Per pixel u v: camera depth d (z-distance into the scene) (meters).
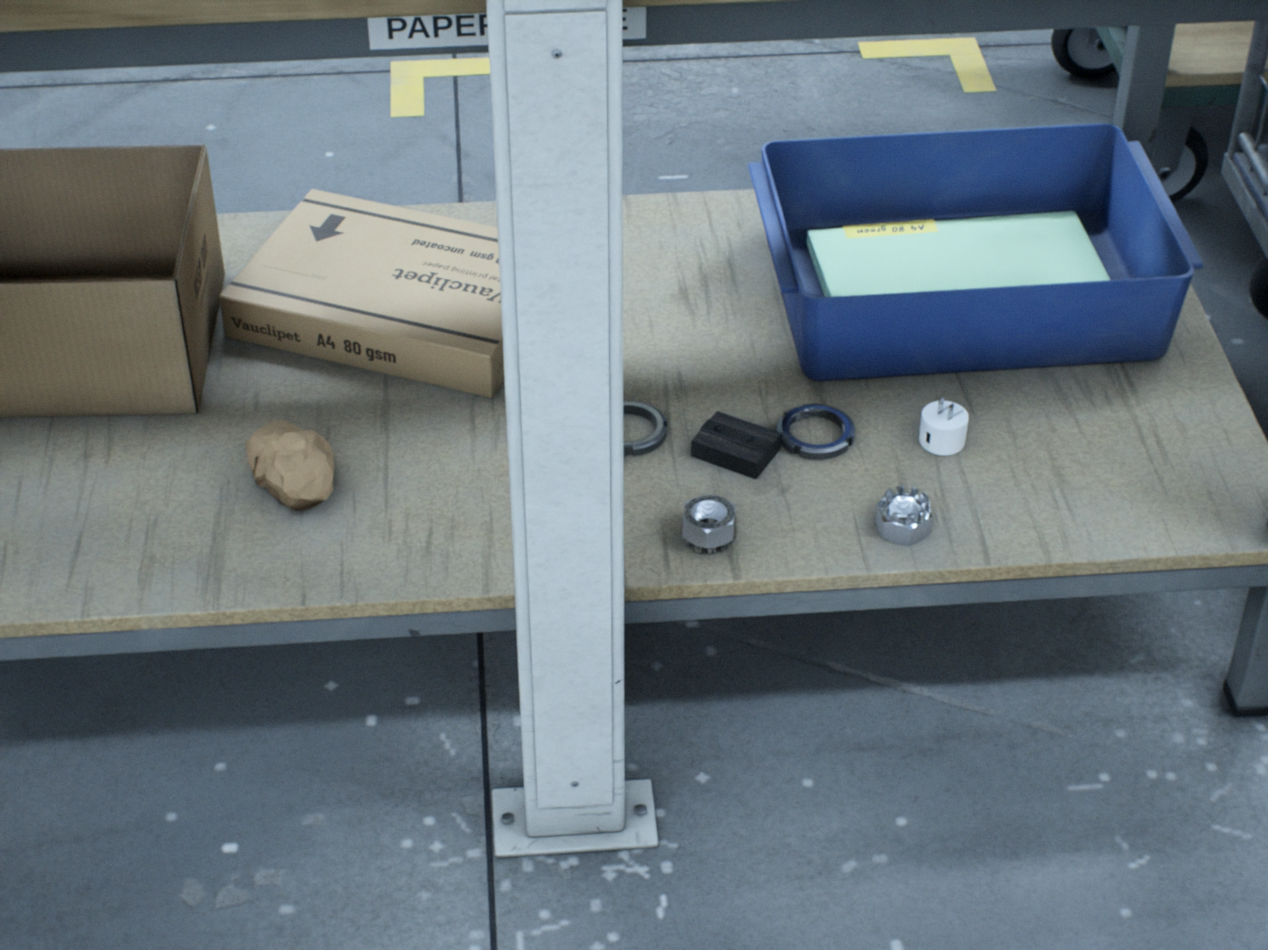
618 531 1.759
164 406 2.117
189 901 1.947
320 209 2.307
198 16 1.509
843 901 1.948
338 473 2.059
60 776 2.060
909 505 2.000
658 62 3.087
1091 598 2.249
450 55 3.102
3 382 2.092
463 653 2.186
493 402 2.142
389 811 2.028
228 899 1.949
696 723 2.114
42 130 2.946
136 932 1.921
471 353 2.117
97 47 1.554
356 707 2.129
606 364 1.645
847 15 1.589
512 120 1.501
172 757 2.079
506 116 1.501
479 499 2.031
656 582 1.945
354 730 2.106
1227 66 2.615
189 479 2.052
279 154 2.900
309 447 2.000
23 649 1.927
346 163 2.883
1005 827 2.014
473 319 2.157
